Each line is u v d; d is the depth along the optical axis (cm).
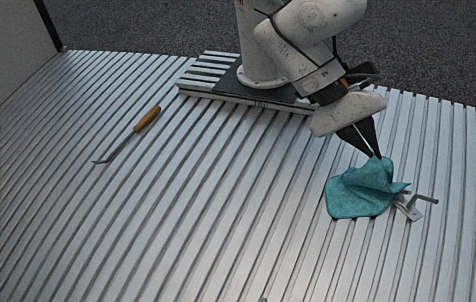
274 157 69.9
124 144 73.5
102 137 74.1
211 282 54.5
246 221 61.3
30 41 87.0
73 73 91.9
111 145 73.5
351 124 56.0
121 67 90.9
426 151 70.9
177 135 73.9
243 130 74.5
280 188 65.5
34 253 56.8
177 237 59.3
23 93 87.1
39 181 66.7
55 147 72.7
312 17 41.0
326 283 54.5
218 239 59.2
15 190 65.2
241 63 81.9
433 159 71.1
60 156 71.0
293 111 77.0
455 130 74.7
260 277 55.1
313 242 58.9
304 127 74.9
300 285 54.3
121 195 64.6
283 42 46.7
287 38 45.8
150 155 70.6
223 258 57.1
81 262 55.8
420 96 81.5
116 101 81.6
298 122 75.8
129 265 55.9
